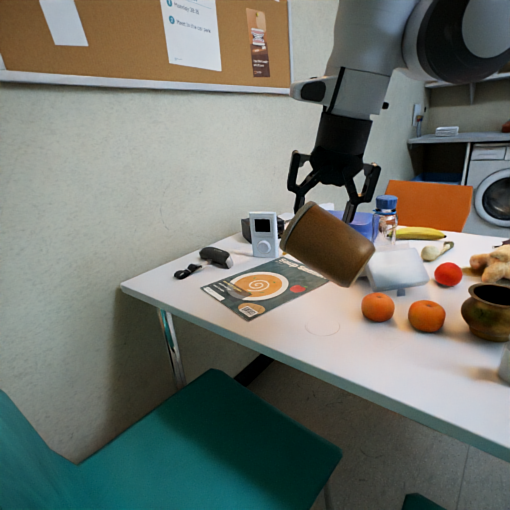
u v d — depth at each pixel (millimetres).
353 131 442
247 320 661
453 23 315
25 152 679
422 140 2643
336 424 1263
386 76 414
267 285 797
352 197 514
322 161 488
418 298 696
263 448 700
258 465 667
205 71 982
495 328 521
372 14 374
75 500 538
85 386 877
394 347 555
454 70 341
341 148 454
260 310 692
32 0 636
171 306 747
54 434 836
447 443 1158
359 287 761
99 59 746
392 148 2474
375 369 510
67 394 843
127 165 857
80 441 896
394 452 1141
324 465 648
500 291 575
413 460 1110
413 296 705
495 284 577
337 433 1227
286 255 978
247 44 1096
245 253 1018
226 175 1149
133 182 879
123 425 998
